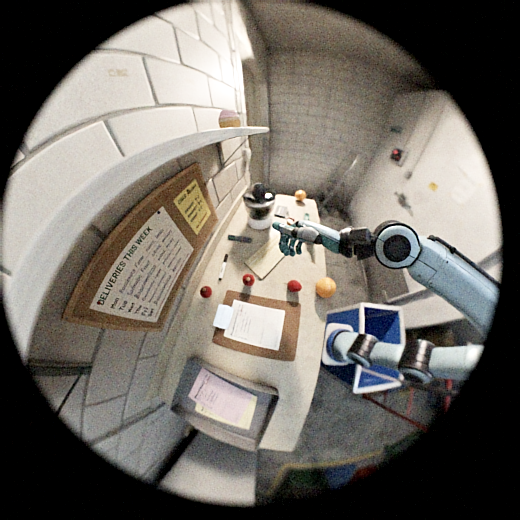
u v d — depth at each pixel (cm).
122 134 9.4
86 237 9.6
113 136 8.2
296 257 52.0
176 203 29.3
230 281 48.3
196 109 22.2
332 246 19.4
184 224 34.8
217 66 15.4
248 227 66.0
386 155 72.5
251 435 12.4
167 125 17.4
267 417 16.7
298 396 20.6
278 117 112.2
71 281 6.8
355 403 38.2
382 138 68.3
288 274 47.7
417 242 6.8
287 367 27.6
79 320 6.6
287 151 155.3
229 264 53.1
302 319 36.7
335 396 51.0
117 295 15.4
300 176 185.9
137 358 18.5
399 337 32.5
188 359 27.4
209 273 51.2
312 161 154.9
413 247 7.3
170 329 32.1
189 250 39.6
